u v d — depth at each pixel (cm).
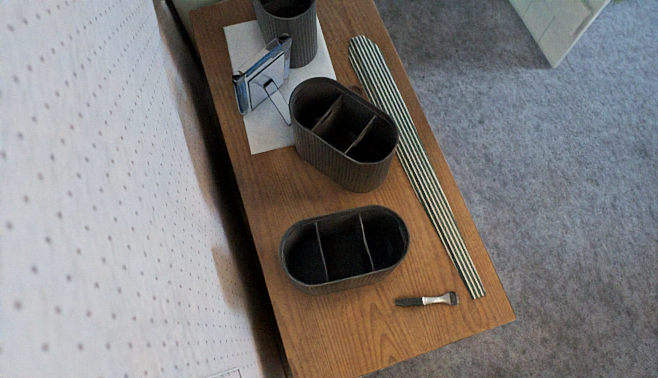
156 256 48.8
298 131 87.2
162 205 57.4
